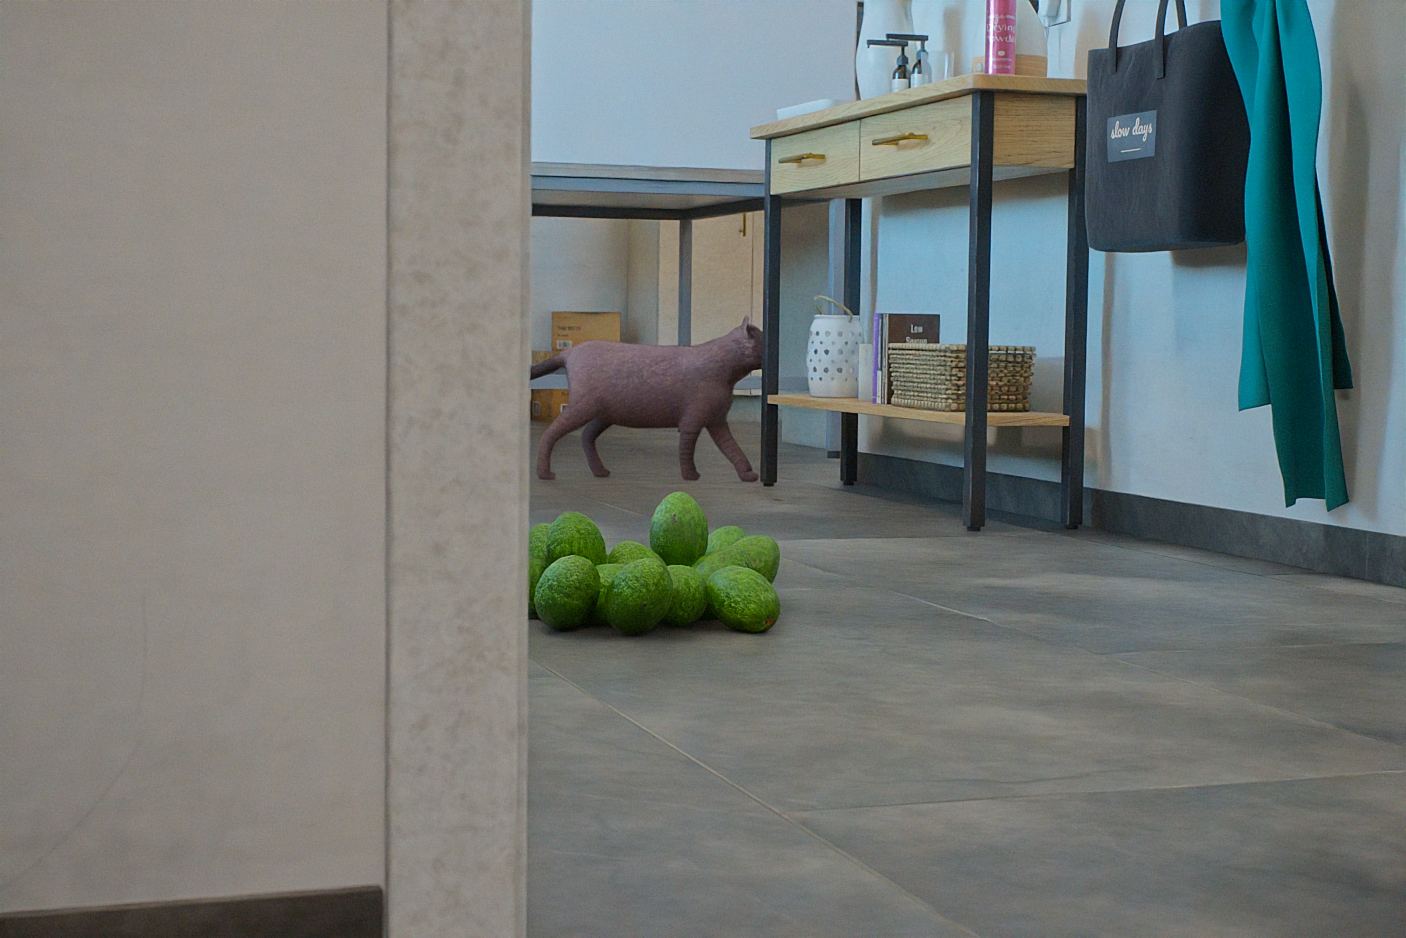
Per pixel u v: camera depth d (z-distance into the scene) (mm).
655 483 4633
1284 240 3015
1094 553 3301
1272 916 1265
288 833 1034
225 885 1026
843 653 2260
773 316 4561
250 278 1010
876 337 4134
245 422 1014
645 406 4676
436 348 1027
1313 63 2919
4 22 967
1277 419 3032
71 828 1001
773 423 4578
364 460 1033
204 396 1007
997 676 2124
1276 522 3196
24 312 978
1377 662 2245
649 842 1426
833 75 5494
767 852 1403
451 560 1037
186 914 1011
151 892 1015
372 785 1046
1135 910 1274
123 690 1004
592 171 5317
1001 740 1794
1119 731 1841
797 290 6211
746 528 3635
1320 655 2289
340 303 1024
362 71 1020
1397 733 1848
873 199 4657
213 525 1012
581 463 5262
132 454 998
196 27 994
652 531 2529
